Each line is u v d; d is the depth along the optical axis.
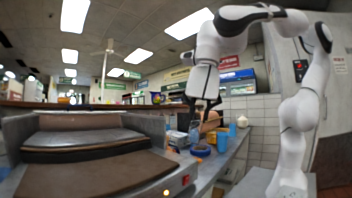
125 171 0.221
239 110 1.222
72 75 5.173
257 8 0.197
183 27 2.457
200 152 0.514
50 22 1.190
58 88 6.490
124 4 1.594
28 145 0.125
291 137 0.259
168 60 4.550
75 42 2.393
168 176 0.229
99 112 0.512
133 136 0.410
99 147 0.286
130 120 0.596
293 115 0.214
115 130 0.504
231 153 0.507
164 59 4.436
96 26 2.030
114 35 2.549
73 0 1.028
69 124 0.417
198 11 1.898
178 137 0.660
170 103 4.848
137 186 0.182
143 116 0.504
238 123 1.069
